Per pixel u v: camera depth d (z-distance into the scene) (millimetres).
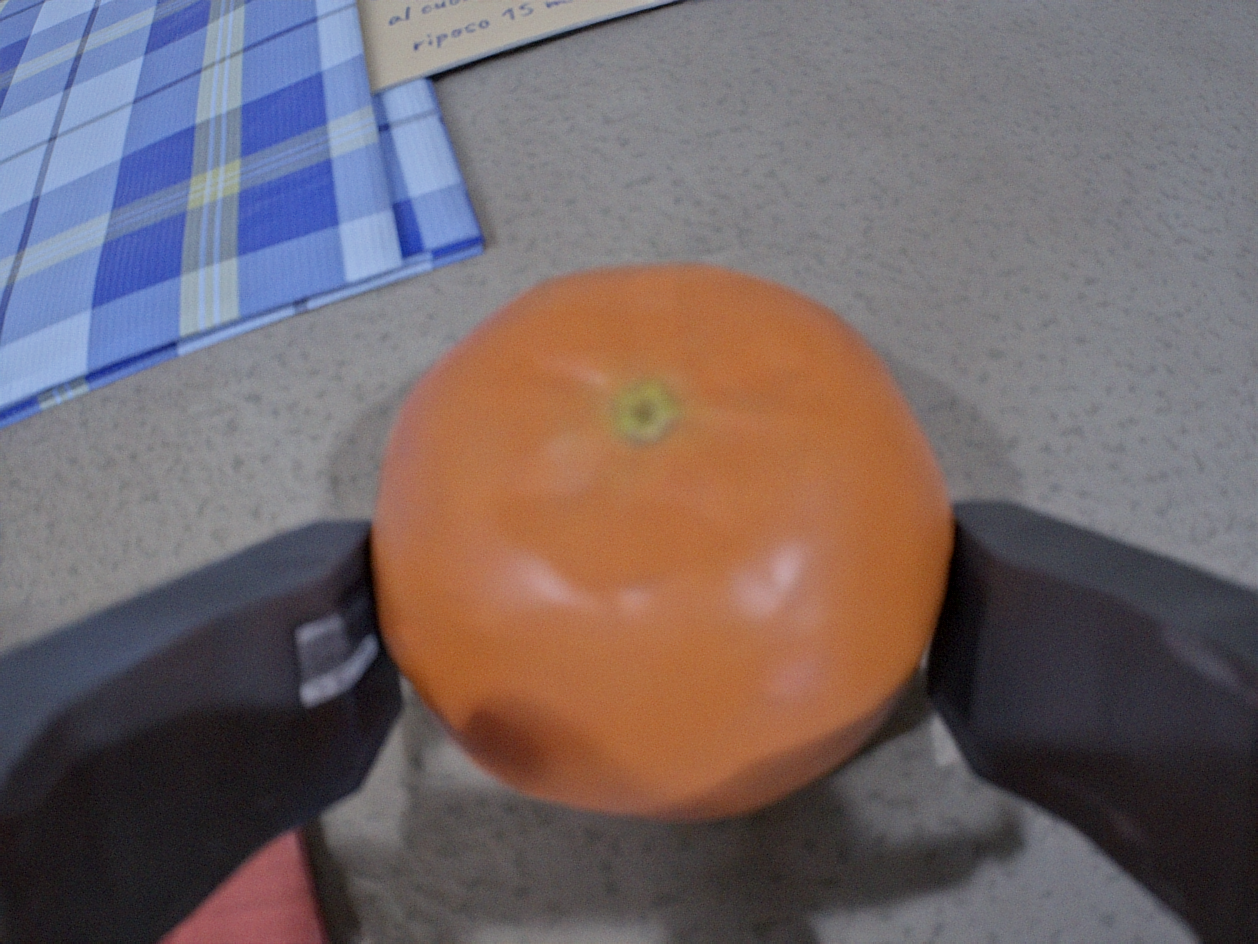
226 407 148
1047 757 79
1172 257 154
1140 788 67
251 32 199
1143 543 124
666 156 173
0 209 179
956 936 99
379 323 155
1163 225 159
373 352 152
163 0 225
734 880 105
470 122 183
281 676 81
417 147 173
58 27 228
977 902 101
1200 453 132
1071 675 76
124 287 155
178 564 132
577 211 166
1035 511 96
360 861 108
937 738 113
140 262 159
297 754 84
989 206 162
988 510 97
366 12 201
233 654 77
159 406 149
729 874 106
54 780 54
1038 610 79
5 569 133
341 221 160
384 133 177
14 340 152
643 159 173
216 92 188
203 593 80
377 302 158
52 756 54
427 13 198
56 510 139
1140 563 77
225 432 145
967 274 153
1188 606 67
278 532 134
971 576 90
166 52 206
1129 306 148
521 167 174
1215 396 137
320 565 88
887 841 106
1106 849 71
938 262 155
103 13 228
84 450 145
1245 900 52
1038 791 81
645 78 188
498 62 195
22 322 154
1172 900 62
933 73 186
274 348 154
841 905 102
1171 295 149
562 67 192
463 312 155
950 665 97
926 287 152
